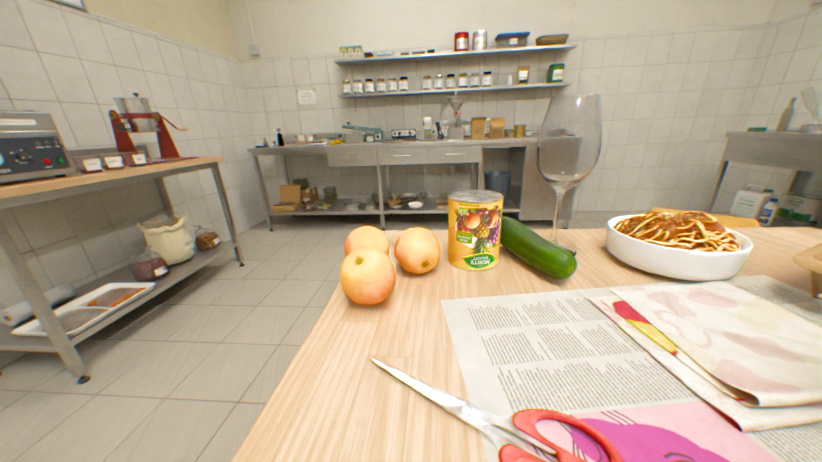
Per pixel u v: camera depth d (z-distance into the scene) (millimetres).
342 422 206
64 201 1676
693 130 3010
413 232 384
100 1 1863
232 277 2222
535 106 3058
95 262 1825
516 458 173
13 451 1042
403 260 381
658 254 354
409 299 348
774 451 177
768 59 2643
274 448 191
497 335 282
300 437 197
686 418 198
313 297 1913
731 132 2334
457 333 287
